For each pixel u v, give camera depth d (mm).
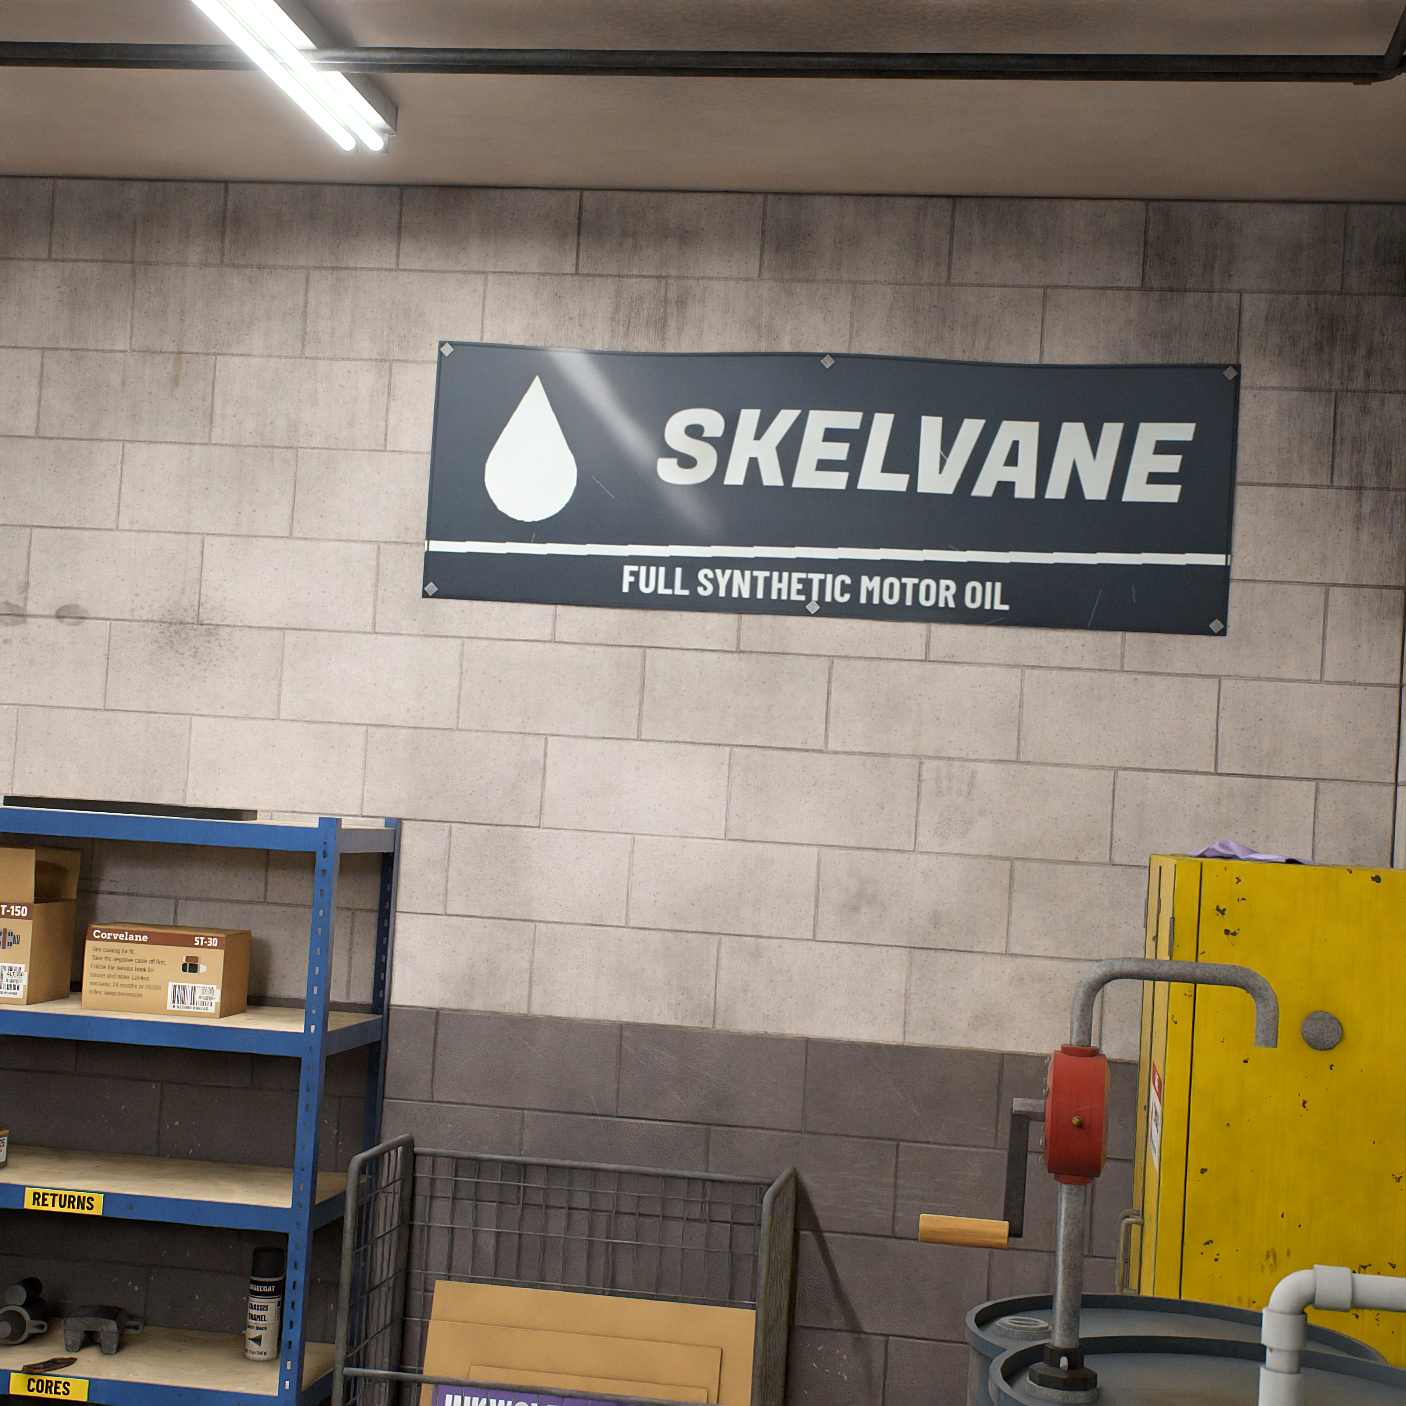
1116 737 4750
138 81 4428
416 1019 4948
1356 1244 3530
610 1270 4831
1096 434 4783
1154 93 4123
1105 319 4797
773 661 4868
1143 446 4767
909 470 4838
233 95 4477
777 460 4883
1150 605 4750
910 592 4825
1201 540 4741
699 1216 4833
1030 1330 3239
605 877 4900
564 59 3924
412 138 4689
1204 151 4449
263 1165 4985
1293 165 4506
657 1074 4862
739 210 4928
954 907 4784
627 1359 4771
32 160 5050
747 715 4870
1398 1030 3536
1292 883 3571
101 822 4601
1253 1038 3568
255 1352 4746
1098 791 4750
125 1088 5040
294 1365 4481
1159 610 4747
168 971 4677
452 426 4997
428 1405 4802
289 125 4654
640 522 4915
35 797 4871
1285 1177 3550
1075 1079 2520
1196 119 4256
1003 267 4835
